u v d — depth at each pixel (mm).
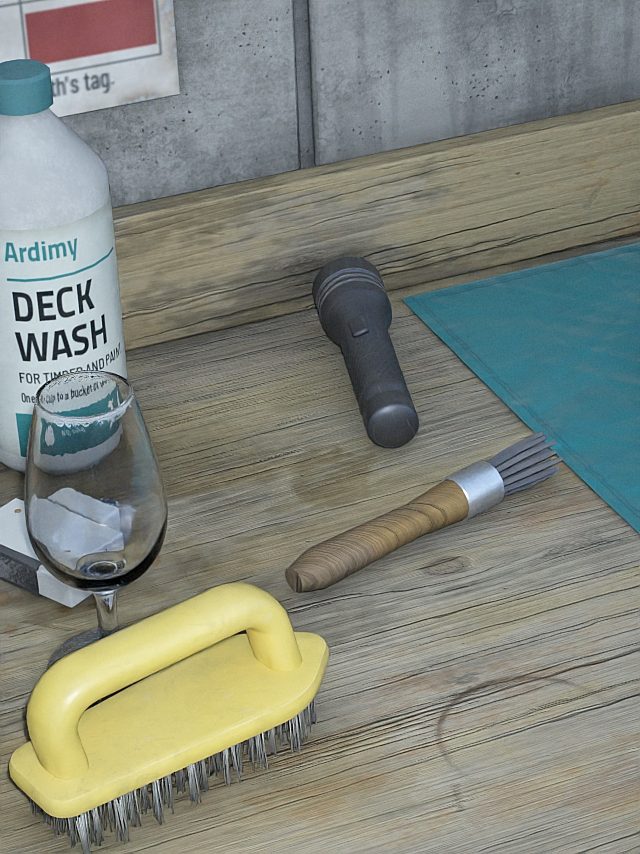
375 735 1017
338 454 1236
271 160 1392
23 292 1157
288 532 1168
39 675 1067
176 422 1273
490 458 1226
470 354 1328
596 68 1458
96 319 1181
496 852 945
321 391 1299
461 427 1256
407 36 1389
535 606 1101
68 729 929
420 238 1397
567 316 1366
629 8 1446
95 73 1311
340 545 1119
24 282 1154
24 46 1285
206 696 989
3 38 1278
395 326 1366
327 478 1214
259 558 1148
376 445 1242
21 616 1110
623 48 1459
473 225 1409
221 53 1343
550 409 1268
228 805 978
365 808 973
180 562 1147
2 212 1136
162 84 1332
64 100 1311
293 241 1360
